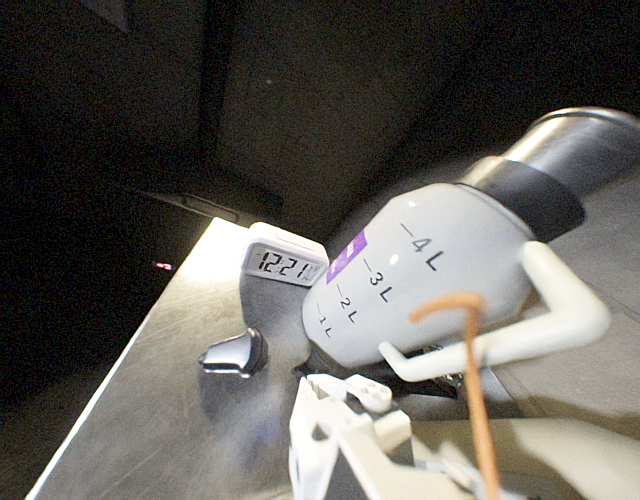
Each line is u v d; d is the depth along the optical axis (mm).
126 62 466
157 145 635
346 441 56
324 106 640
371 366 248
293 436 77
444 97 633
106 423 92
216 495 97
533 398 266
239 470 110
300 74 559
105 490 79
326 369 173
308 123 675
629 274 224
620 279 229
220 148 686
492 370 313
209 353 129
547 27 392
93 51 439
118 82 492
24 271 578
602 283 241
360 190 962
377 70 582
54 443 417
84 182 677
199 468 101
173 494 89
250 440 123
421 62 581
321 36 500
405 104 675
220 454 110
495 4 496
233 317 179
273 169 792
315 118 666
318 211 1026
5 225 620
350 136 738
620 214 243
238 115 615
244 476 109
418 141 694
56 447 415
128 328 658
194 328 151
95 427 89
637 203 232
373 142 773
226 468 107
